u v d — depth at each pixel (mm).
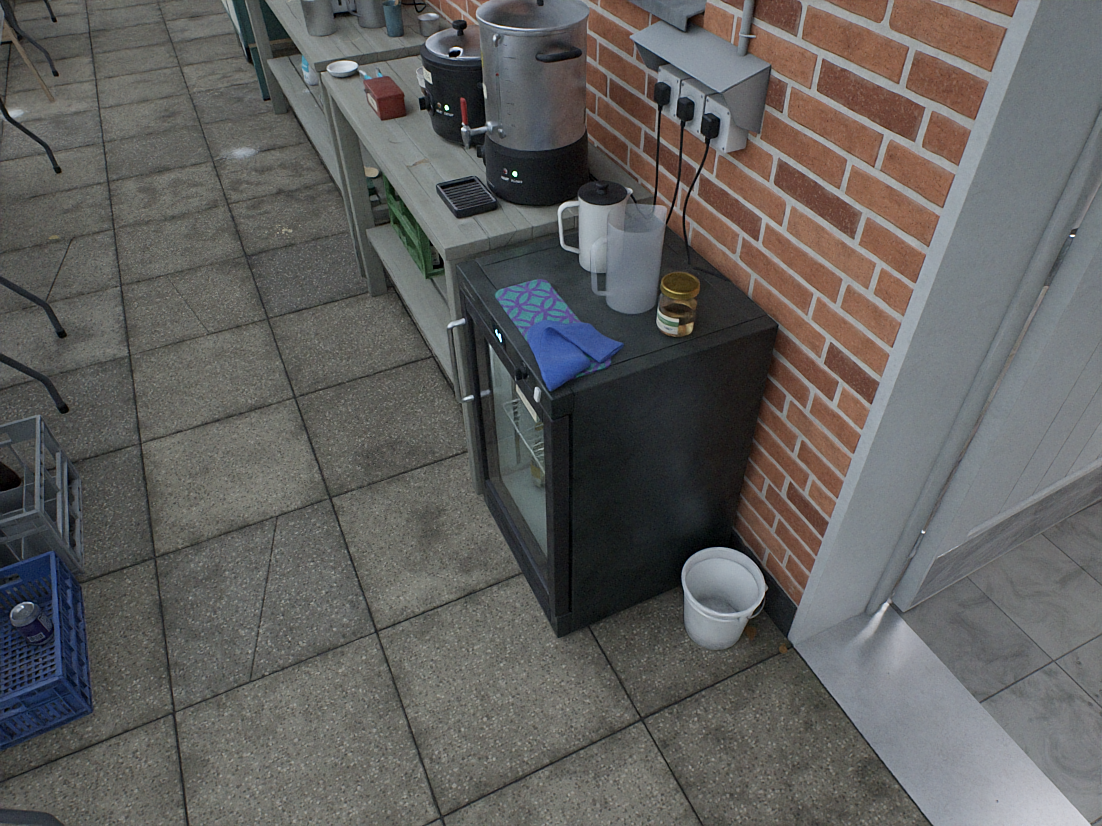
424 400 2664
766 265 1602
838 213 1369
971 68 1059
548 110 1726
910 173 1200
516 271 1712
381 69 2561
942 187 1155
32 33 5507
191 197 3731
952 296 1273
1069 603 2054
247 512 2317
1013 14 983
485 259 1748
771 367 1695
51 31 5533
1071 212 1271
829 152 1343
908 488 1672
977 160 1089
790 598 1927
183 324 2998
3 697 1724
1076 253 1316
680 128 1732
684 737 1810
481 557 2187
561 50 1651
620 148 2010
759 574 1898
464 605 2075
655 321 1573
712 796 1715
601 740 1811
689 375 1537
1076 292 1346
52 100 4602
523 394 1562
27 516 1984
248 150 4094
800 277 1519
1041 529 2179
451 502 2334
